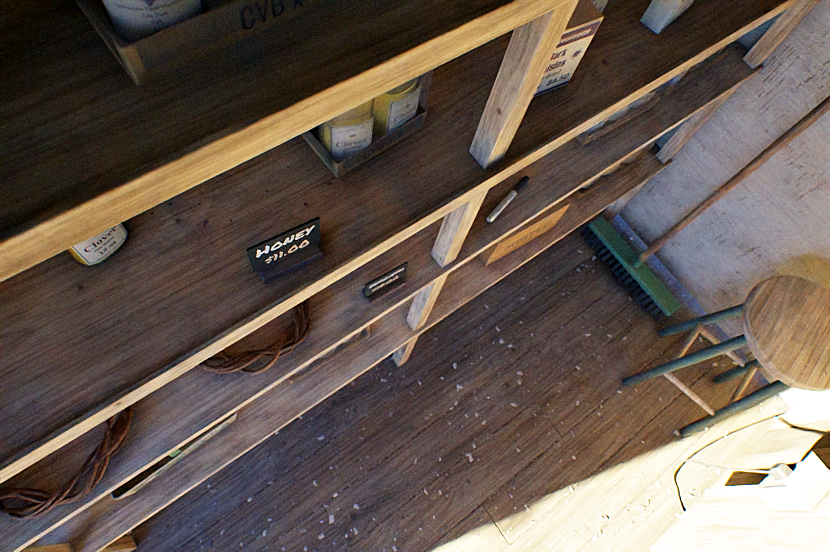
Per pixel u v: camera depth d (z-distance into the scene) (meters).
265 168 0.769
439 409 1.885
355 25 0.442
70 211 0.341
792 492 1.360
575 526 1.795
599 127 1.289
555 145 0.859
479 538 1.746
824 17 1.323
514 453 1.860
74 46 0.401
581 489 1.842
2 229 0.343
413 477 1.791
